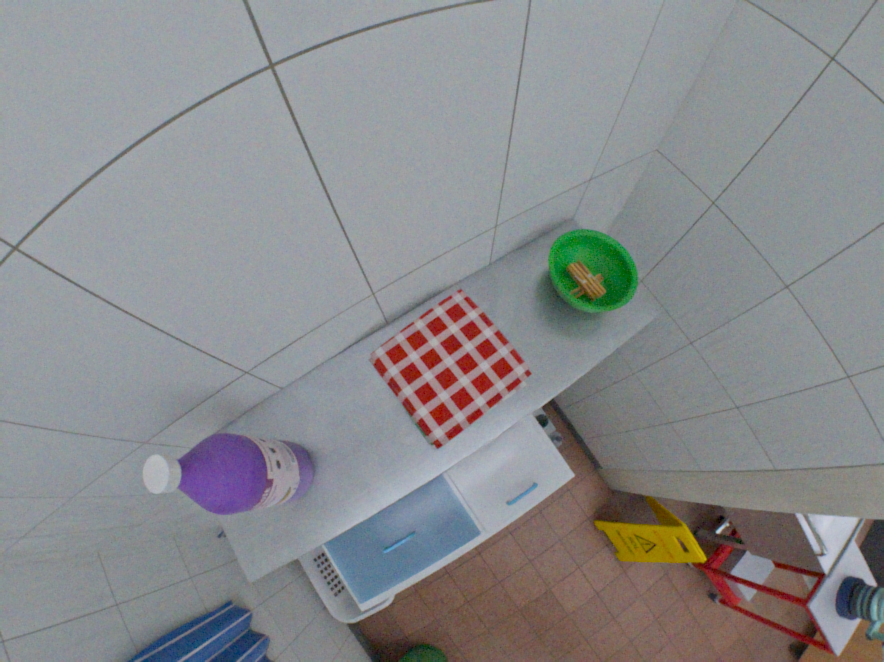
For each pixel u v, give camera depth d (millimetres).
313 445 466
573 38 233
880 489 346
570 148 390
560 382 489
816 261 359
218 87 140
